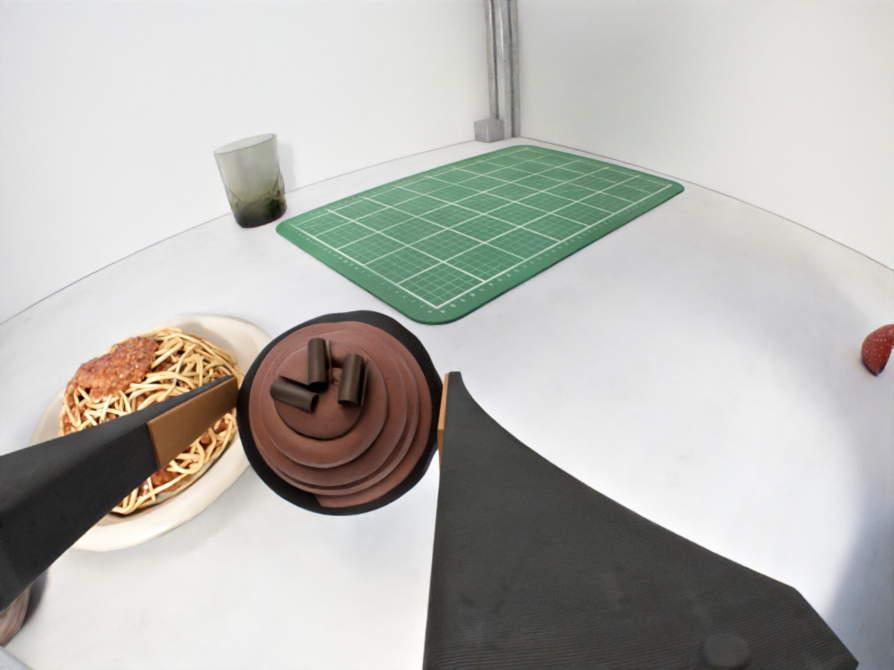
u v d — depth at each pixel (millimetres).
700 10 410
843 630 115
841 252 385
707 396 242
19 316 400
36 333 360
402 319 325
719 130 480
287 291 371
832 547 149
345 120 603
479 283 353
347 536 190
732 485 191
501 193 516
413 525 194
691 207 478
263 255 436
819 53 319
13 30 249
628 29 506
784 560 152
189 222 529
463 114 723
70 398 202
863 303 304
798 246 395
